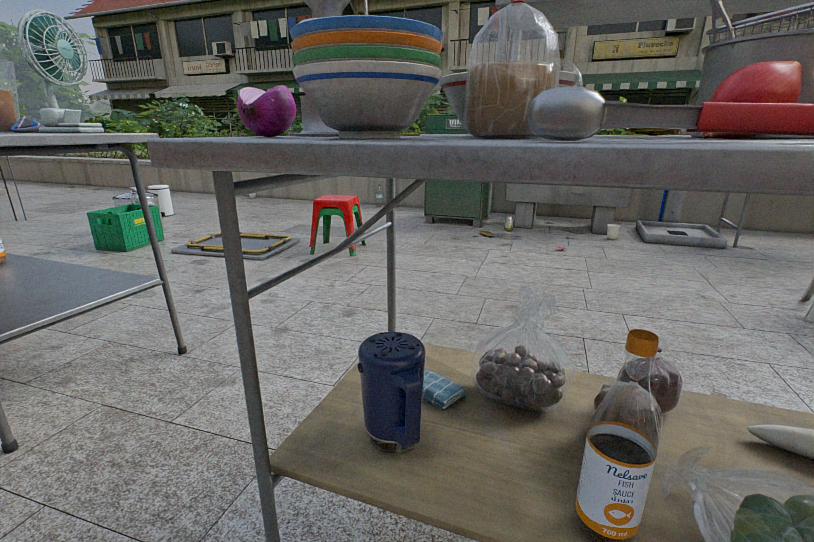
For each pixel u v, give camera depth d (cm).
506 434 73.0
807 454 66.5
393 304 105.8
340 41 38.1
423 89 42.9
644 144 29.9
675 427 74.7
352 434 72.9
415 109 44.4
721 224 324.0
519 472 64.9
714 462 66.8
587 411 78.9
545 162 32.5
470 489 61.8
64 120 117.8
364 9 63.2
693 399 82.4
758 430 70.3
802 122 28.1
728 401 81.8
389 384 62.4
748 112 28.9
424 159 35.8
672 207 335.1
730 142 32.2
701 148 28.7
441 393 81.0
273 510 66.2
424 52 40.4
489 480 63.4
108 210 292.2
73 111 119.0
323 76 40.0
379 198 439.7
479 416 77.5
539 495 60.8
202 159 44.4
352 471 65.0
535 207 362.9
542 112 32.6
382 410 64.5
